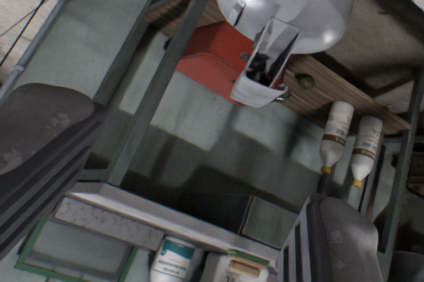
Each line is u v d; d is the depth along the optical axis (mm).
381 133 2057
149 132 1680
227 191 1830
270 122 2022
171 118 1743
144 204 1187
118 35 1677
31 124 69
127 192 1167
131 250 1509
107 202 1197
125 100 1648
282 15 702
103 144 1574
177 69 1650
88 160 1535
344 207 89
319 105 1970
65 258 1440
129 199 1167
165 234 1576
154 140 1686
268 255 1385
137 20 1713
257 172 1933
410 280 1911
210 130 1834
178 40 1349
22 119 70
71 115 76
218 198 1514
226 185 1832
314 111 2040
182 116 1772
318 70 1702
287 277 84
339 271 72
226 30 1540
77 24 1596
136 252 1511
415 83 2049
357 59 2147
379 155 2328
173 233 1468
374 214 2310
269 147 1994
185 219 1247
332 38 749
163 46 1778
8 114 71
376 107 1843
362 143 1864
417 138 2223
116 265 1527
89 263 1479
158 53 1760
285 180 2013
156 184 1660
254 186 1911
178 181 1713
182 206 1630
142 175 1635
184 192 1669
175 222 1229
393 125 1949
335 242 78
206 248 1637
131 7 1728
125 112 1640
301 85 1722
